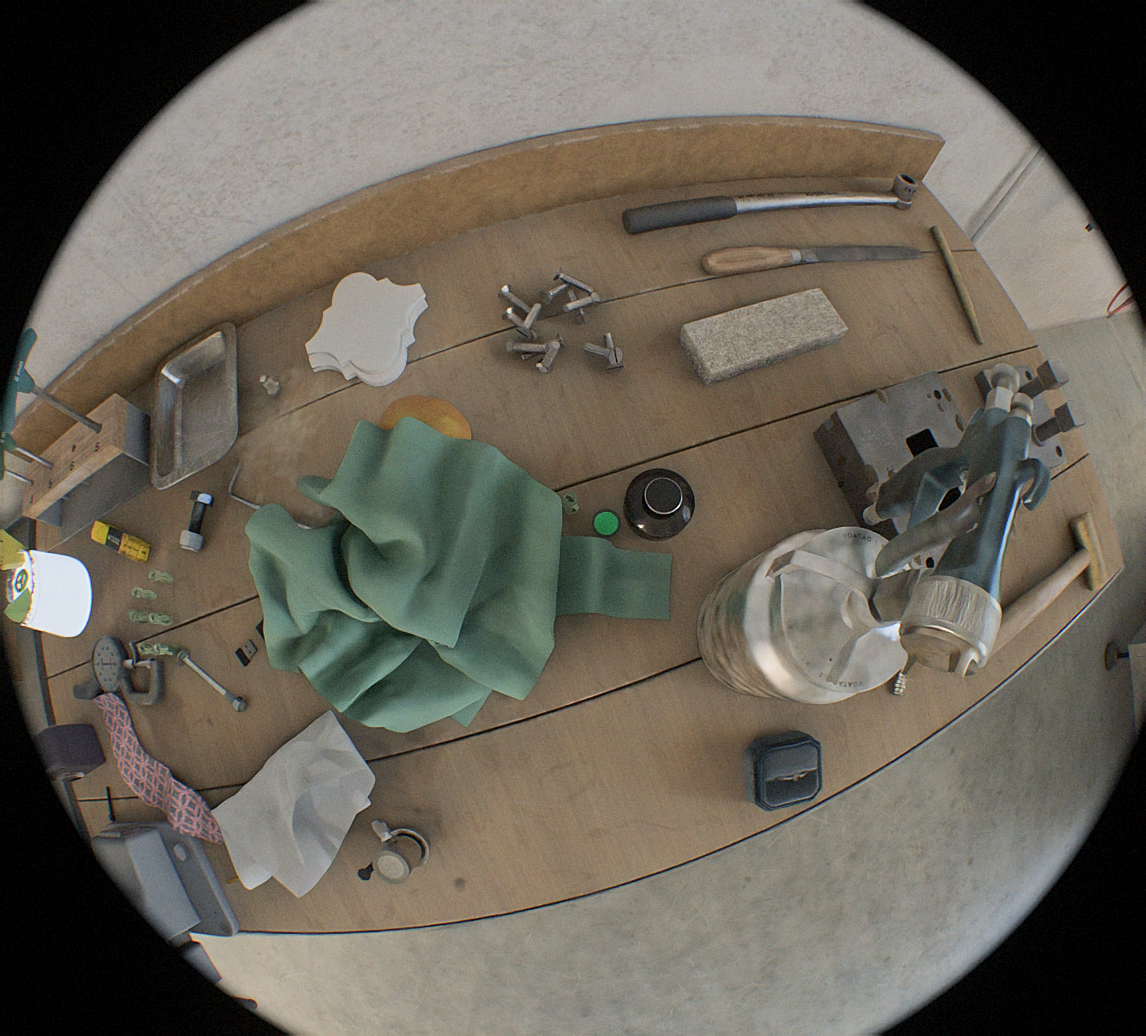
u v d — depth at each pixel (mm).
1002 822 1042
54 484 328
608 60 318
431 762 353
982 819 1052
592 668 371
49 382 340
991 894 975
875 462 356
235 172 289
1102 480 1310
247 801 319
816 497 401
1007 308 462
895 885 1021
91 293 294
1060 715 1114
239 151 271
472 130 361
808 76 354
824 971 957
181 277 358
